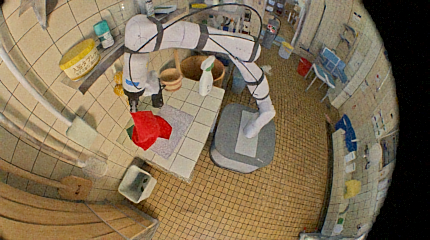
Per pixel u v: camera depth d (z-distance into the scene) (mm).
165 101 796
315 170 910
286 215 771
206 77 681
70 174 426
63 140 371
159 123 677
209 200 953
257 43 303
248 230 779
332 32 934
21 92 167
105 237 327
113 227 448
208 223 856
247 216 844
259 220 807
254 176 1006
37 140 232
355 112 749
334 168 828
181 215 906
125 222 587
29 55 152
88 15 270
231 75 1603
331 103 1274
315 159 969
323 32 1114
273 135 865
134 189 982
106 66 298
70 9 197
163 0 543
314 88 1464
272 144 832
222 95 791
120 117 671
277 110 1308
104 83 490
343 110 1063
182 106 770
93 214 445
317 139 1073
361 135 543
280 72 1630
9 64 85
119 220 567
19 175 154
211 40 280
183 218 893
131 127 697
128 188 896
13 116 153
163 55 820
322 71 1106
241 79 1217
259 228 769
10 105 136
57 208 270
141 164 1105
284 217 766
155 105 413
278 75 1595
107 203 752
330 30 943
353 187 397
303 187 862
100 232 340
